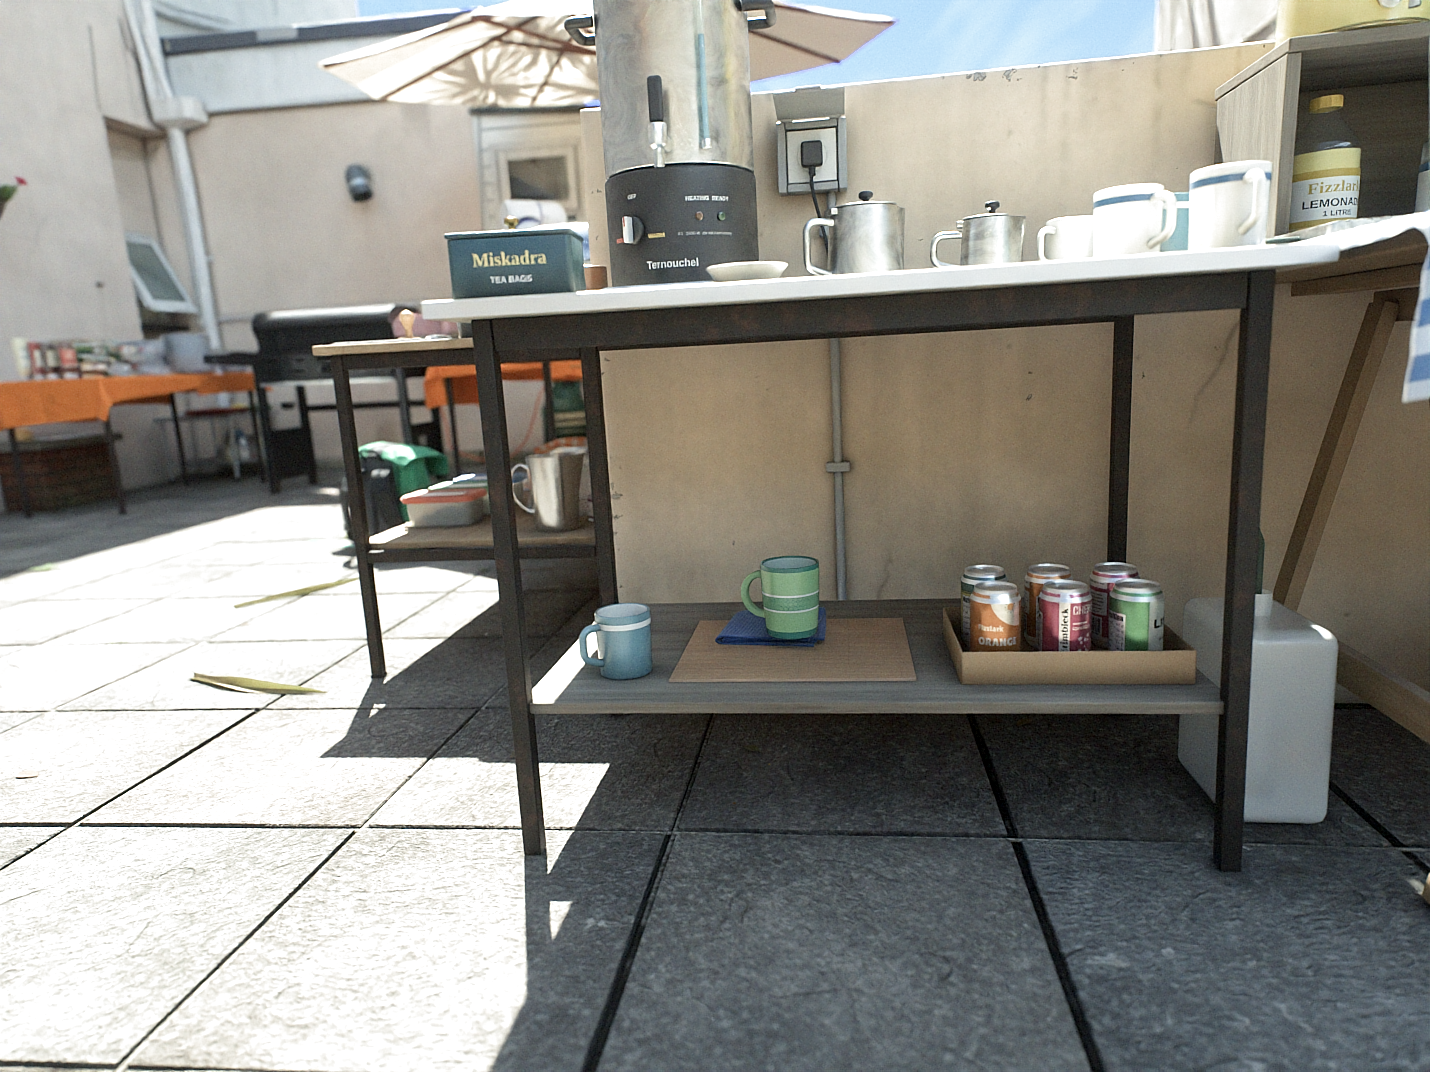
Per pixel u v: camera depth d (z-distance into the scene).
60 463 5.226
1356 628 1.642
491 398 1.159
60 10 5.679
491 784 1.502
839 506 1.695
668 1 1.292
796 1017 0.943
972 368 1.637
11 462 5.131
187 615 2.716
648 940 1.079
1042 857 1.209
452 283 1.124
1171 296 1.040
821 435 1.695
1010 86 1.543
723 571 1.768
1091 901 1.111
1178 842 1.234
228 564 3.433
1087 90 1.530
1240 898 1.104
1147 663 1.189
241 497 5.377
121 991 1.047
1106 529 1.661
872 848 1.250
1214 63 1.501
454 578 3.006
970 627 1.265
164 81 6.293
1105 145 1.543
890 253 1.386
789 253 1.639
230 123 6.459
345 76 4.543
